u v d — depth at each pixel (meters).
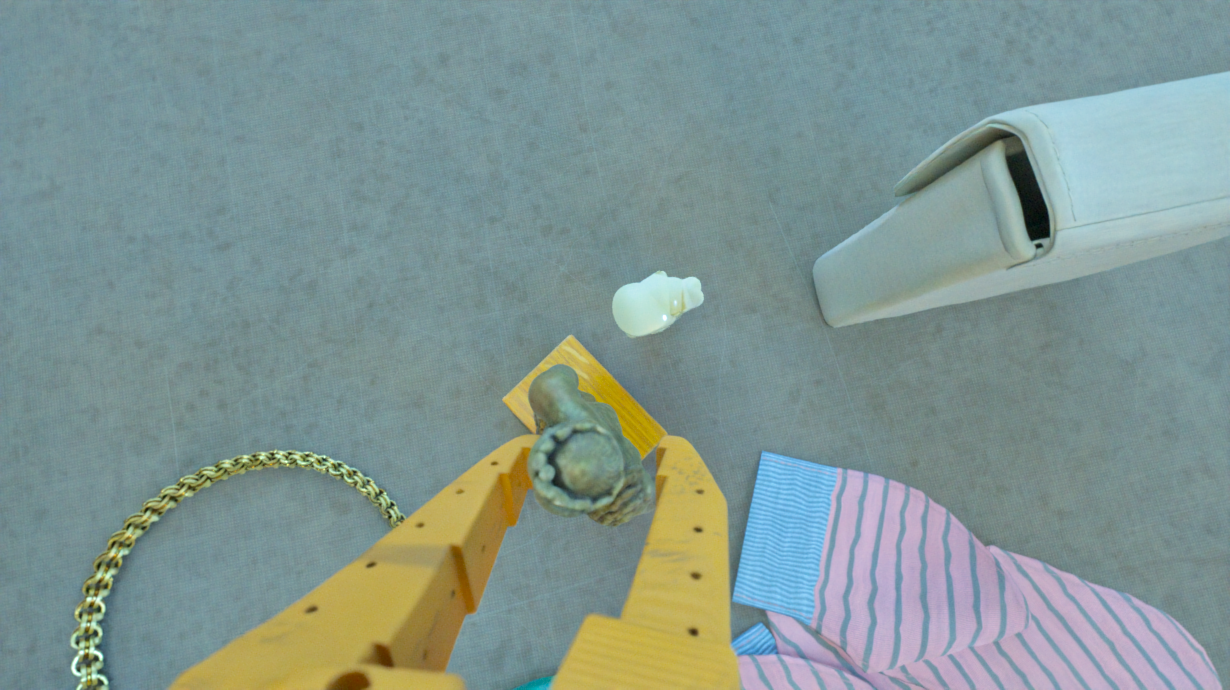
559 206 0.265
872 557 0.243
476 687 0.240
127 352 0.255
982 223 0.148
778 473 0.249
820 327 0.259
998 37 0.277
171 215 0.263
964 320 0.260
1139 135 0.129
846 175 0.268
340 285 0.260
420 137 0.268
